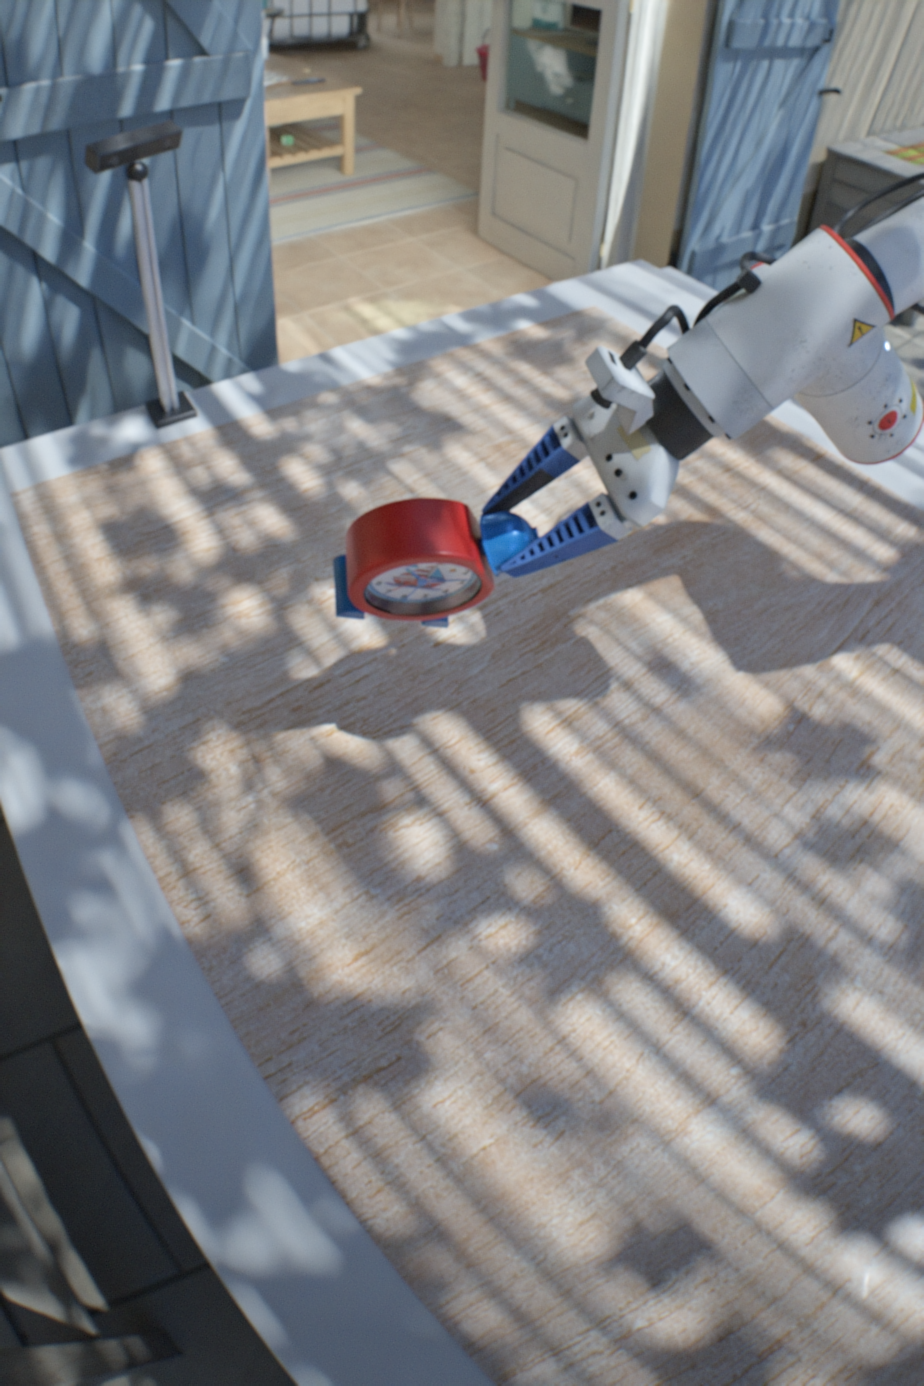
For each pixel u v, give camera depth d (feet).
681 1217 1.209
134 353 5.370
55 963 3.275
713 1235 1.164
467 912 1.884
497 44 9.913
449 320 4.577
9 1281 1.467
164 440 3.486
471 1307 1.023
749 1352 0.898
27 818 1.940
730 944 1.816
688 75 8.189
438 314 9.447
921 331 9.960
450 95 18.222
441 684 2.531
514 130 10.112
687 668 2.635
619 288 5.061
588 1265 1.116
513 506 2.074
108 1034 1.477
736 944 1.816
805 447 3.754
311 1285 1.037
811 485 3.511
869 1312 0.939
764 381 1.725
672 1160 1.332
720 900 1.928
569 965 1.769
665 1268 1.102
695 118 8.396
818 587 2.977
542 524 3.218
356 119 16.141
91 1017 1.504
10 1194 1.784
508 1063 1.543
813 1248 1.107
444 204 12.391
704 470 3.569
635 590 2.938
